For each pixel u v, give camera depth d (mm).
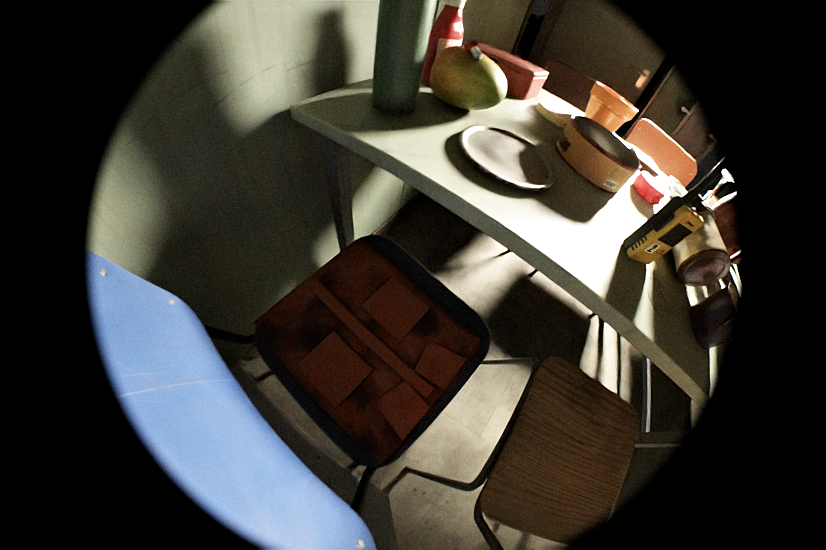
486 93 352
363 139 313
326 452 590
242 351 674
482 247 1199
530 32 1831
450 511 585
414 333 454
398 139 326
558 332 1014
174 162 247
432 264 1098
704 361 212
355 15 319
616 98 415
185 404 133
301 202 555
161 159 226
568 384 457
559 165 377
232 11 174
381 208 957
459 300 529
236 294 526
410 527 541
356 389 384
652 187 373
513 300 1067
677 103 918
